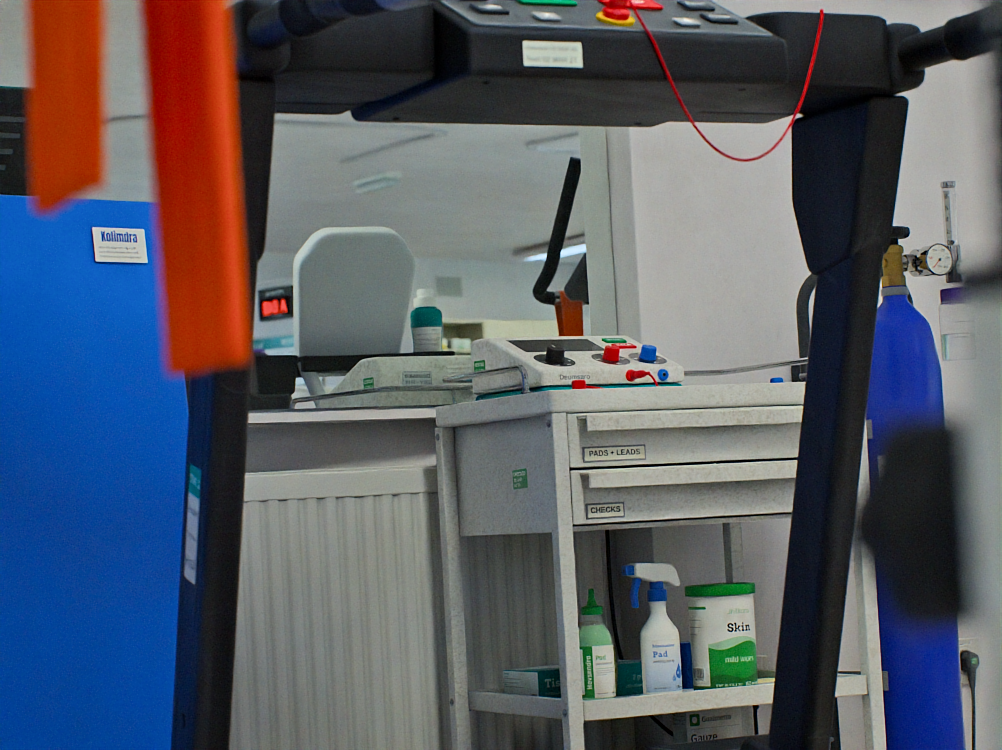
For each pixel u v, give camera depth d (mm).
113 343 3721
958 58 2952
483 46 2736
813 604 3222
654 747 4127
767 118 3224
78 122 1020
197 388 2837
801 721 3253
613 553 4555
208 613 2844
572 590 3850
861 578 4083
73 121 1021
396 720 4224
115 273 3745
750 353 4558
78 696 3579
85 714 3582
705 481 3926
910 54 3014
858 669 4609
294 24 2569
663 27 2858
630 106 3002
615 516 3891
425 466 4284
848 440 3171
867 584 4082
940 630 555
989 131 518
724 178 4561
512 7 2839
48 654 3558
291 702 4151
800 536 3244
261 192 2759
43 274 3661
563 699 3846
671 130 4520
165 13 1086
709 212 4542
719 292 4539
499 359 4110
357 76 2757
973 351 517
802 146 3204
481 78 2753
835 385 3166
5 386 3586
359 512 4228
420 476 4274
